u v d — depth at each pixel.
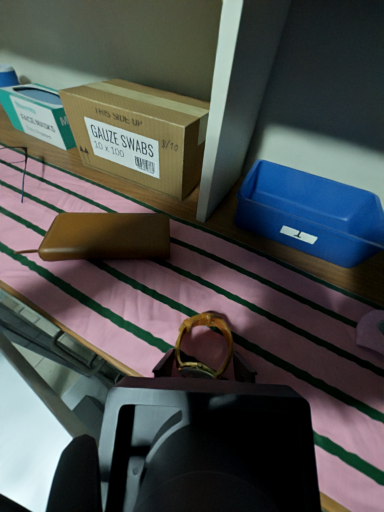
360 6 0.249
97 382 0.778
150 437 0.104
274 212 0.283
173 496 0.055
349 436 0.179
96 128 0.346
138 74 0.424
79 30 0.421
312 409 0.189
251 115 0.329
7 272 0.248
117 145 0.351
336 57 0.285
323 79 0.305
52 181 0.378
